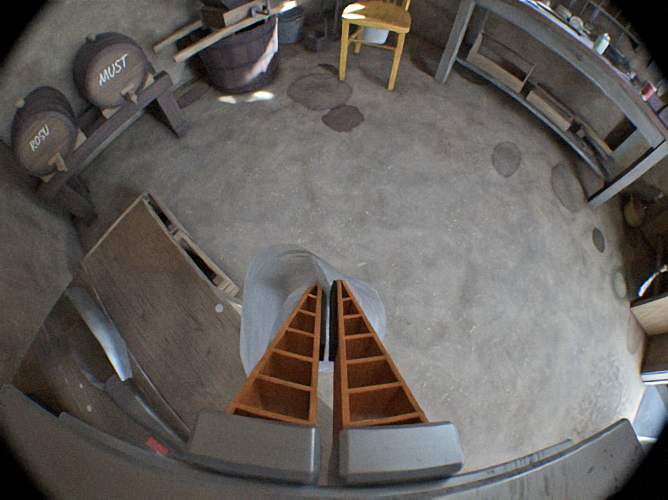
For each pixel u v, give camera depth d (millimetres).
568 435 841
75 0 549
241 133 1400
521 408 924
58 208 1101
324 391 977
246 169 1313
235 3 993
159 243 323
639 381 878
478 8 1296
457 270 1148
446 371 1000
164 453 201
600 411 859
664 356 743
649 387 843
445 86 1596
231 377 271
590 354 985
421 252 1174
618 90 691
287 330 75
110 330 242
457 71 1683
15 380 230
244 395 54
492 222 1234
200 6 1197
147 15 984
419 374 999
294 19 1528
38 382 239
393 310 1088
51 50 648
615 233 1244
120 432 235
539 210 1271
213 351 280
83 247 1160
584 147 1180
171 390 262
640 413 789
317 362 65
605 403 872
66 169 833
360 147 1367
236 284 1116
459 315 1080
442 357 1021
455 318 1076
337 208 1241
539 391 944
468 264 1158
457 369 1002
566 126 1188
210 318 293
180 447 214
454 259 1165
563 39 762
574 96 1256
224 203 1246
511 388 960
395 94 1532
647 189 1113
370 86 1553
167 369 270
